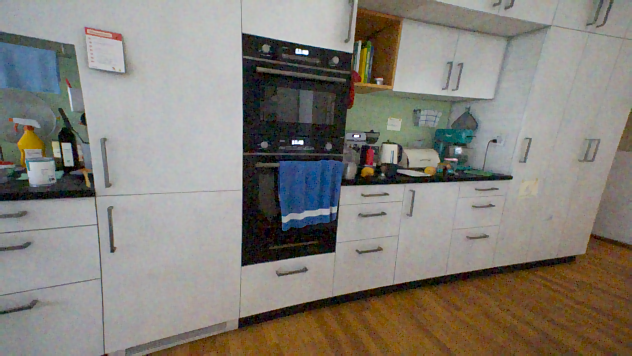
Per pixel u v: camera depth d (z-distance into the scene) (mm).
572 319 1979
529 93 2087
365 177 1786
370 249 1833
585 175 2533
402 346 1586
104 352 1349
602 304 2190
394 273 1963
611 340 1829
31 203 1124
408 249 1965
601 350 1737
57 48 1436
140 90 1167
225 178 1369
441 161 2509
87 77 1102
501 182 2174
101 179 1184
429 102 2547
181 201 1315
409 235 1941
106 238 1237
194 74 1226
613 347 1773
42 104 1563
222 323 1595
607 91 2370
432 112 2510
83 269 1233
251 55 1297
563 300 2185
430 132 2630
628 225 3327
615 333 1895
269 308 1628
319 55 1420
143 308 1359
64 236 1183
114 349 1352
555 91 2157
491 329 1792
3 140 1528
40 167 1170
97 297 1277
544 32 2019
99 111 1135
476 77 2182
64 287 1224
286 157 1468
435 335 1691
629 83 2444
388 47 1941
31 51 1272
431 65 2001
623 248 3300
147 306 1364
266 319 1694
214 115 1289
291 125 1441
